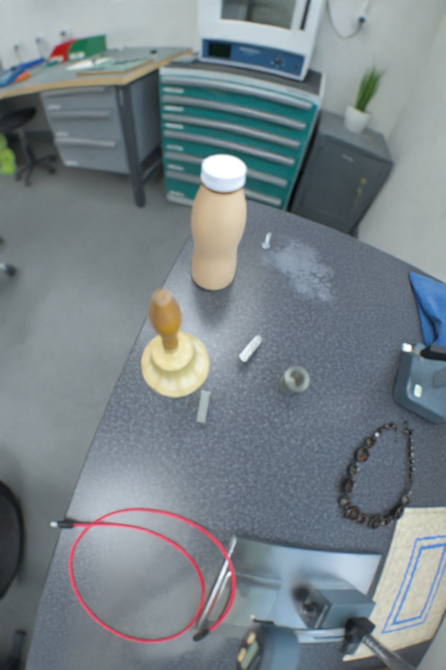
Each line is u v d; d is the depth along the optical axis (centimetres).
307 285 39.1
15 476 89.0
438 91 65.3
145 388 31.2
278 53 76.4
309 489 27.4
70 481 92.7
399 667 5.7
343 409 31.8
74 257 138.9
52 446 97.9
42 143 194.2
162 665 15.1
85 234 146.3
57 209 154.6
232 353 33.9
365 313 38.1
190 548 23.7
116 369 115.6
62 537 22.3
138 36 106.3
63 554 21.3
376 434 29.9
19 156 185.4
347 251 43.0
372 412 31.8
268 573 21.2
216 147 117.5
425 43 63.1
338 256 42.3
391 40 71.7
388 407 32.2
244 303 37.0
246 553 22.6
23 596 61.8
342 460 29.0
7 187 165.2
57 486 90.8
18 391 105.7
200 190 24.9
